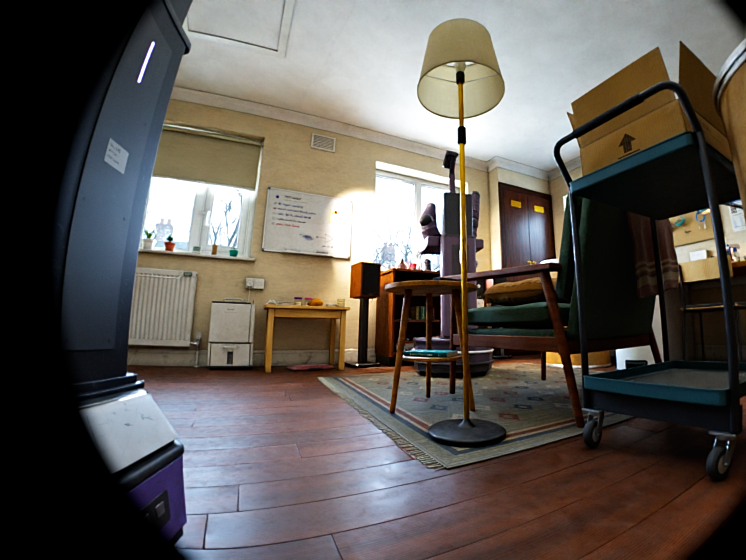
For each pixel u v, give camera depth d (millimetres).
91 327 347
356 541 497
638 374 1090
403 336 1399
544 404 1446
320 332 3086
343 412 1344
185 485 622
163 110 483
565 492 657
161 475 362
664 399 742
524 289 1572
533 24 2230
